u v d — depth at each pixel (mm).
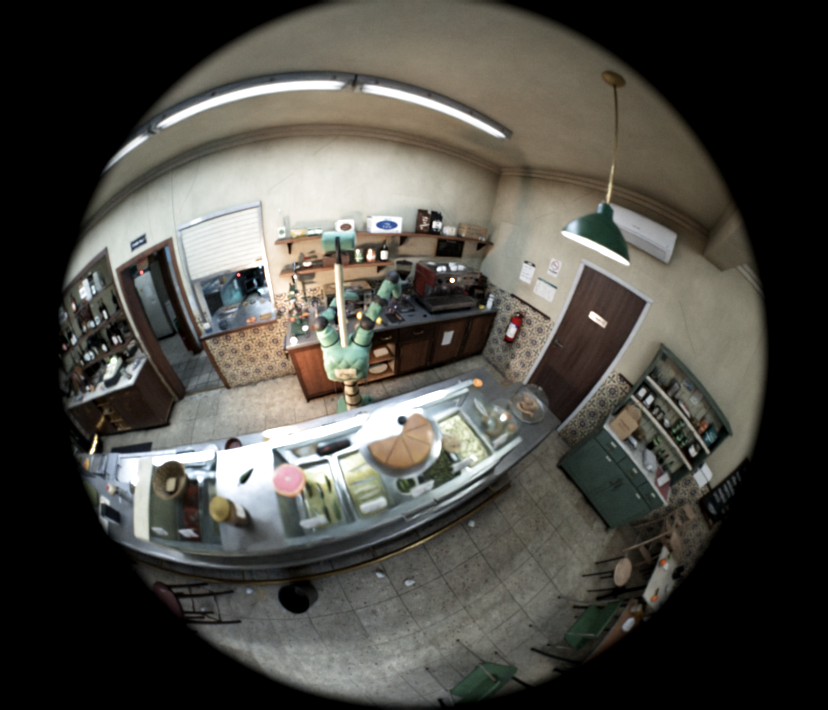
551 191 1606
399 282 1468
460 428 985
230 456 517
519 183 1922
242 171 988
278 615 439
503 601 756
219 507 296
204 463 438
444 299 2563
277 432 1066
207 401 1906
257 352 2155
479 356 3411
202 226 1046
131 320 844
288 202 1426
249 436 988
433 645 446
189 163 572
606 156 599
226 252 1346
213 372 2310
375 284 2445
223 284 2889
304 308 2166
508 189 2104
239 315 1838
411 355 2614
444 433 933
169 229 814
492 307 2911
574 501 1468
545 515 1406
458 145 1549
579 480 1539
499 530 1345
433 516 701
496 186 2225
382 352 2533
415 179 1819
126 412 796
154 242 746
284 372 2526
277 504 450
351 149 1351
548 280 2065
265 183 1191
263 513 409
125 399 766
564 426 2152
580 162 919
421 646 439
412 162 1672
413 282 2678
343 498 668
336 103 713
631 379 1316
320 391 2256
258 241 1479
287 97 478
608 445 1263
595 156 692
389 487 736
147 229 606
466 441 911
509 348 2878
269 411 2075
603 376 1630
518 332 2670
